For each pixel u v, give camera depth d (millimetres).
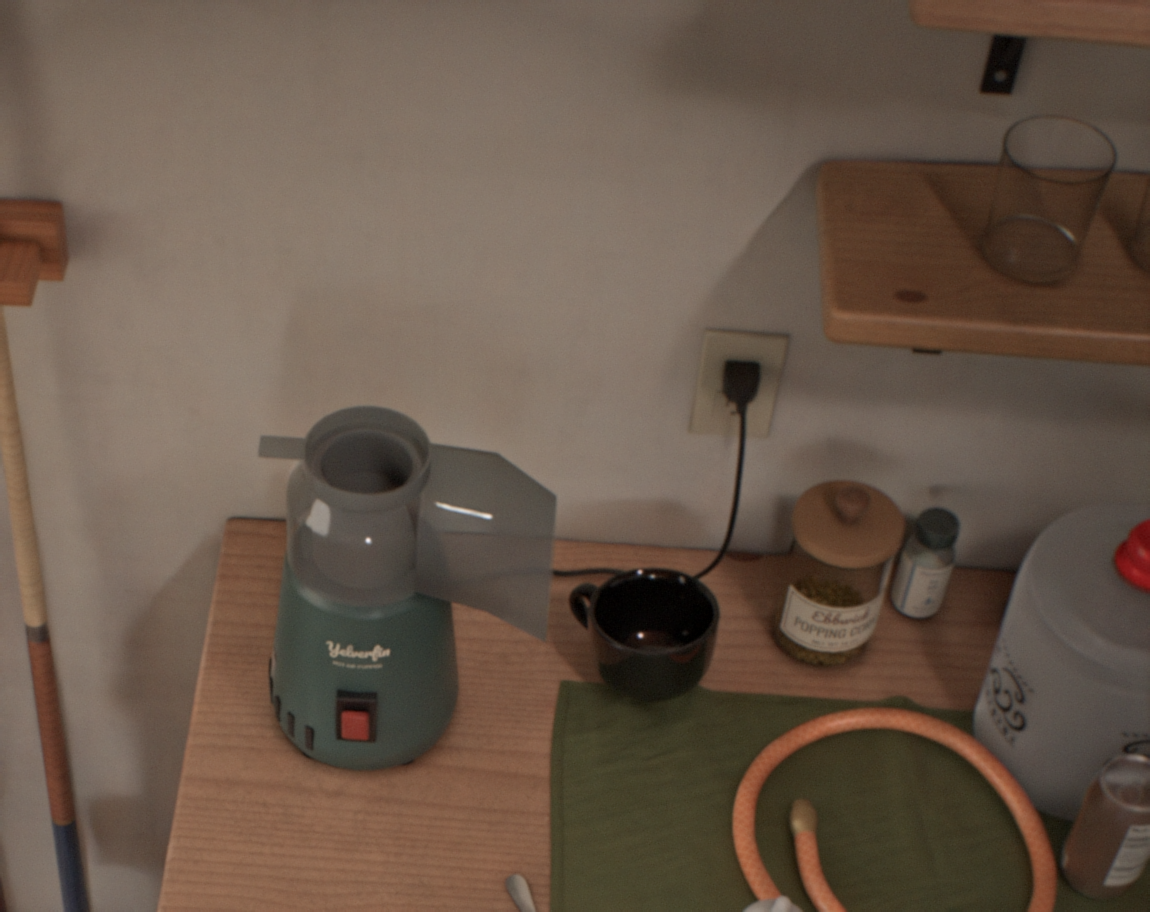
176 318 1913
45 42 1704
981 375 1873
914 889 1838
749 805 1867
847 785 1902
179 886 1847
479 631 2009
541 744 1932
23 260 1807
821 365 1882
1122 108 1653
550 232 1801
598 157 1738
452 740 1936
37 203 1821
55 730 2255
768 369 1884
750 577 2045
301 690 1860
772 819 1881
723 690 1966
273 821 1886
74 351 1955
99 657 2284
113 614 2229
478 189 1774
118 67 1716
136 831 2520
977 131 1683
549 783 1907
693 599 1941
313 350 1927
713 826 1876
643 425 1957
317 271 1857
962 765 1914
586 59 1669
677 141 1719
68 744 2405
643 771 1911
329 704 1851
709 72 1667
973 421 1914
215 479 2064
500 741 1935
